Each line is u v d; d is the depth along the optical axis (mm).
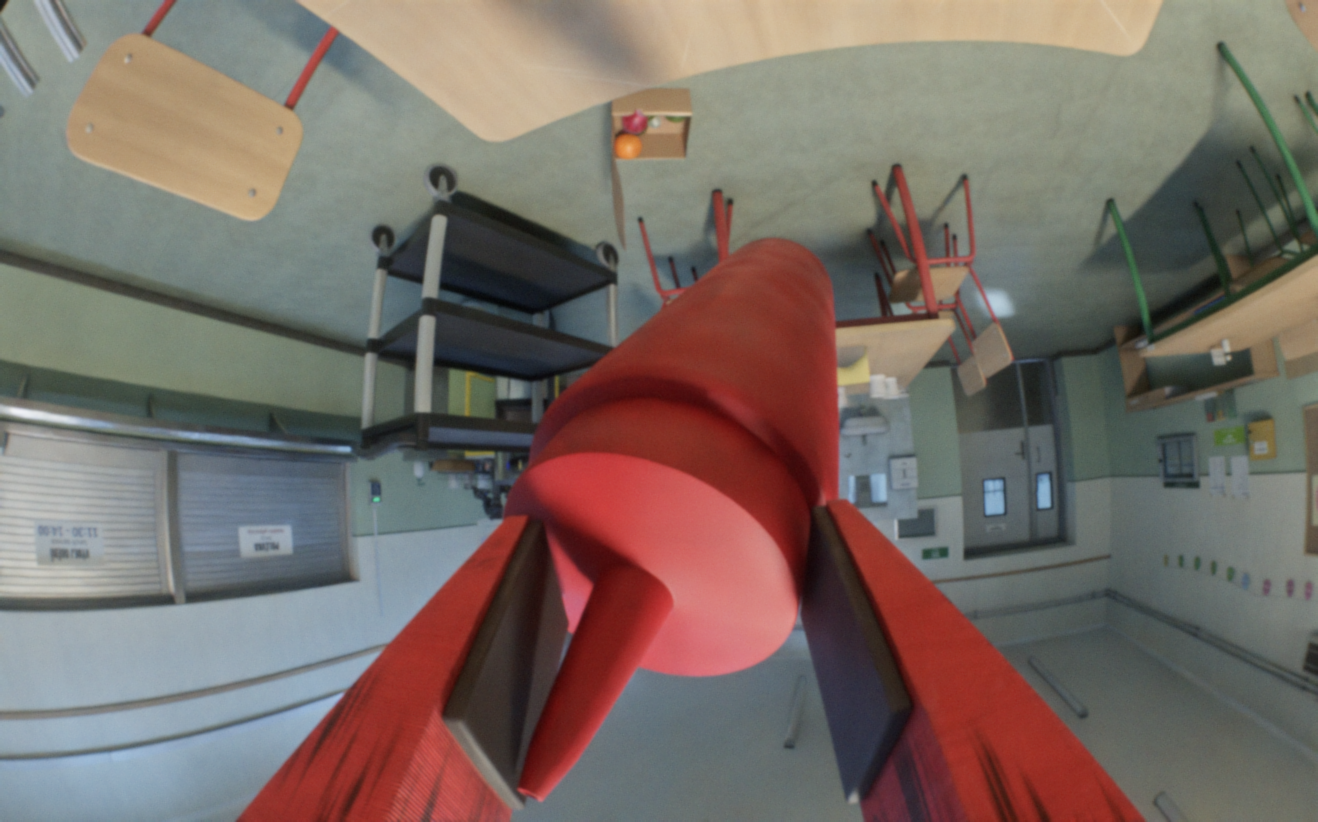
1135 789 1126
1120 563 3251
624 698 3956
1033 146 1138
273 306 2123
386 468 3274
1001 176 1357
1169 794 896
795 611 59
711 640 66
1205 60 390
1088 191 1293
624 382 67
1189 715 1364
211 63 567
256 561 2234
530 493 63
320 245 1641
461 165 1344
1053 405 4155
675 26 340
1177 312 2215
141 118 203
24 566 630
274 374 2383
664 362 67
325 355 2787
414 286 2230
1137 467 3040
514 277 1901
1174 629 2103
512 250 1662
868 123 1204
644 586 60
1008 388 4413
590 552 64
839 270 2345
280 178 410
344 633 2651
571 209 1711
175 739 1199
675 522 57
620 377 67
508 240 1583
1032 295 2507
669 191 1631
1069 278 2164
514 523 60
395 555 3245
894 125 1195
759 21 331
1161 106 683
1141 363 2818
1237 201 864
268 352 2338
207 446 1869
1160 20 391
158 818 808
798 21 327
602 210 1738
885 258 2175
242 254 1516
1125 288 2154
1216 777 703
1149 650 2442
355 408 3032
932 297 1330
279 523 2456
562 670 50
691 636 67
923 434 4422
